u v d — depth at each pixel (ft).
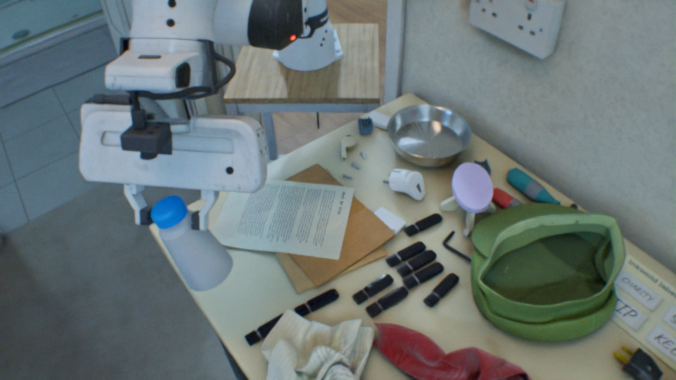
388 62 3.464
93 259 5.507
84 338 4.796
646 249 2.449
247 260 2.450
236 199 2.716
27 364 4.575
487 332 2.137
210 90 1.541
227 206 2.693
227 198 2.738
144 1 1.458
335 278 2.364
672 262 2.344
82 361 4.616
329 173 2.845
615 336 2.083
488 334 2.129
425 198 2.709
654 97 2.061
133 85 1.359
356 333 2.039
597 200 2.588
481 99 2.969
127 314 4.999
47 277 5.330
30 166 6.678
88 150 1.639
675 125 2.034
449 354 1.903
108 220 5.923
